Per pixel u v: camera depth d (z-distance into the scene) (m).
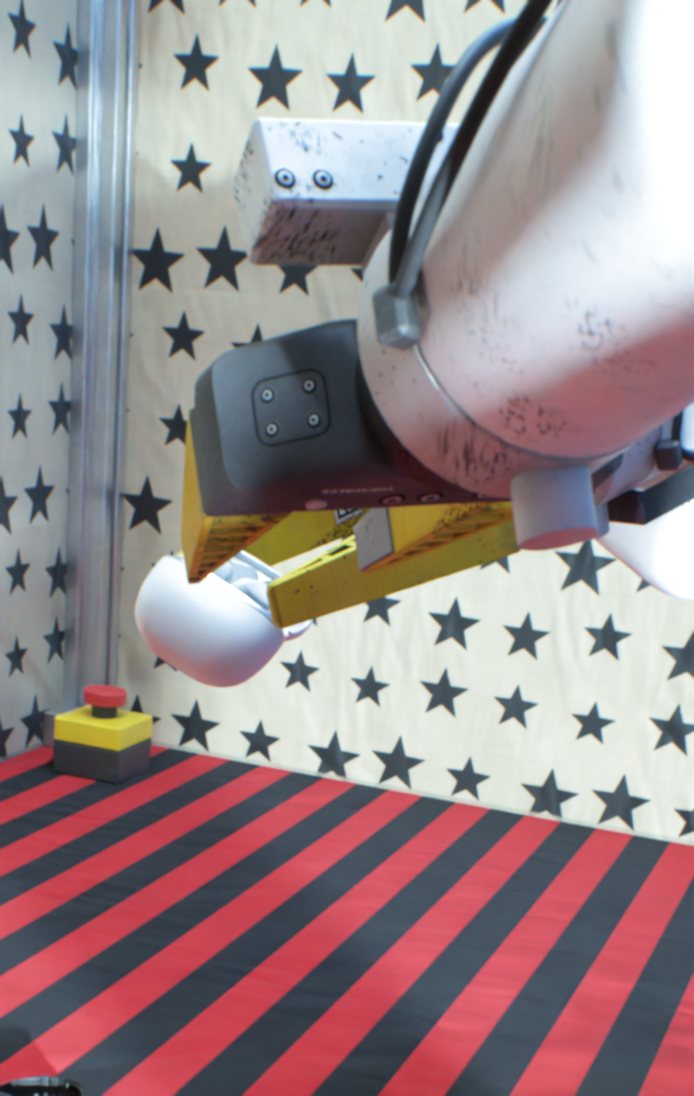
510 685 1.446
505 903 1.236
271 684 1.533
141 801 1.411
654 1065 0.976
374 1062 0.944
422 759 1.499
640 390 0.321
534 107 0.290
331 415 0.407
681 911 1.254
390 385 0.367
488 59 1.303
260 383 0.411
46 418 1.447
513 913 1.216
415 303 0.345
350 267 1.389
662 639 1.385
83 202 1.419
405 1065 0.944
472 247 0.317
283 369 0.409
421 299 0.344
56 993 1.000
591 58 0.270
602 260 0.288
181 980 1.037
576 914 1.226
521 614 1.423
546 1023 1.022
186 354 1.466
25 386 1.405
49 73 1.352
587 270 0.292
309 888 1.230
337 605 0.612
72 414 1.483
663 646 1.386
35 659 1.514
